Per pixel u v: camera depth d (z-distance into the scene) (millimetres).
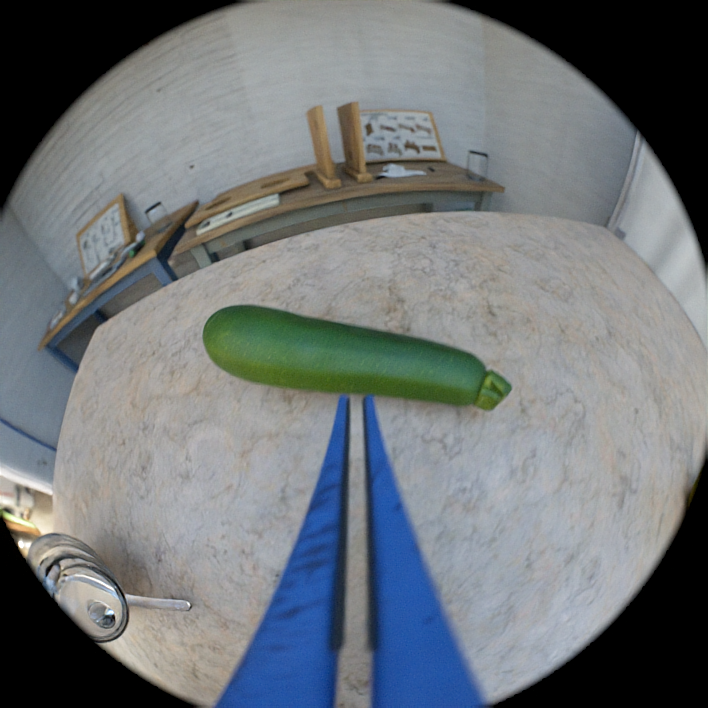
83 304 596
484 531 93
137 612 59
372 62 479
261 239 1277
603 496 75
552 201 664
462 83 538
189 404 162
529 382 135
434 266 213
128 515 111
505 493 101
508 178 861
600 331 144
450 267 210
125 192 693
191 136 630
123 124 368
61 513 97
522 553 78
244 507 118
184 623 65
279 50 363
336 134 836
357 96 656
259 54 358
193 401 164
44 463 504
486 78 462
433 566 88
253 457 135
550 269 199
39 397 592
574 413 114
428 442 127
